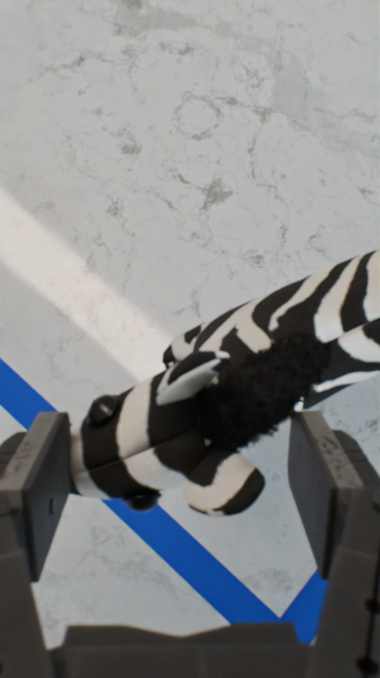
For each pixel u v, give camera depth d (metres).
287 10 0.398
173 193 0.356
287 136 0.370
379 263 0.196
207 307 0.336
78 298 0.334
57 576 0.293
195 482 0.123
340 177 0.364
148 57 0.383
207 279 0.341
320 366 0.171
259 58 0.386
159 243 0.346
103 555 0.296
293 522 0.305
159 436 0.127
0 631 0.063
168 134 0.367
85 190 0.354
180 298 0.337
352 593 0.069
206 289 0.339
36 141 0.362
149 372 0.324
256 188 0.359
